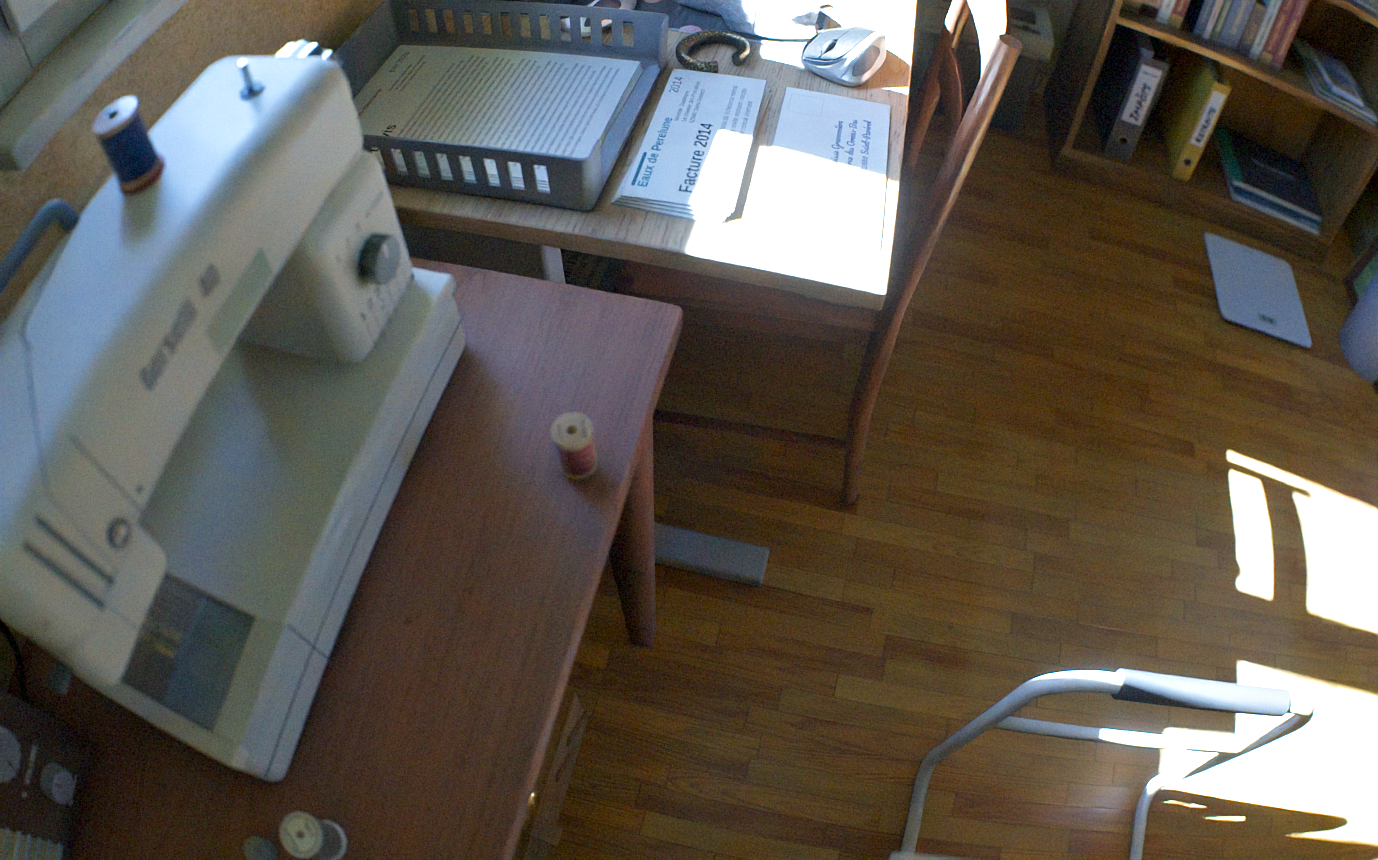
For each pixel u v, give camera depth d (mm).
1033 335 1637
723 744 1202
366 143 703
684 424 1318
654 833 1125
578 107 797
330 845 433
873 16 932
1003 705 860
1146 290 1723
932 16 1780
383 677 520
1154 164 1857
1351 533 1378
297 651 469
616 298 698
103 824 435
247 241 389
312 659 490
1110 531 1396
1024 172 1923
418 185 741
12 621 264
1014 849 1097
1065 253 1773
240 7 650
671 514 1412
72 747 435
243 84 412
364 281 513
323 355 534
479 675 525
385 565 565
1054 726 915
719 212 719
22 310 319
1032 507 1424
